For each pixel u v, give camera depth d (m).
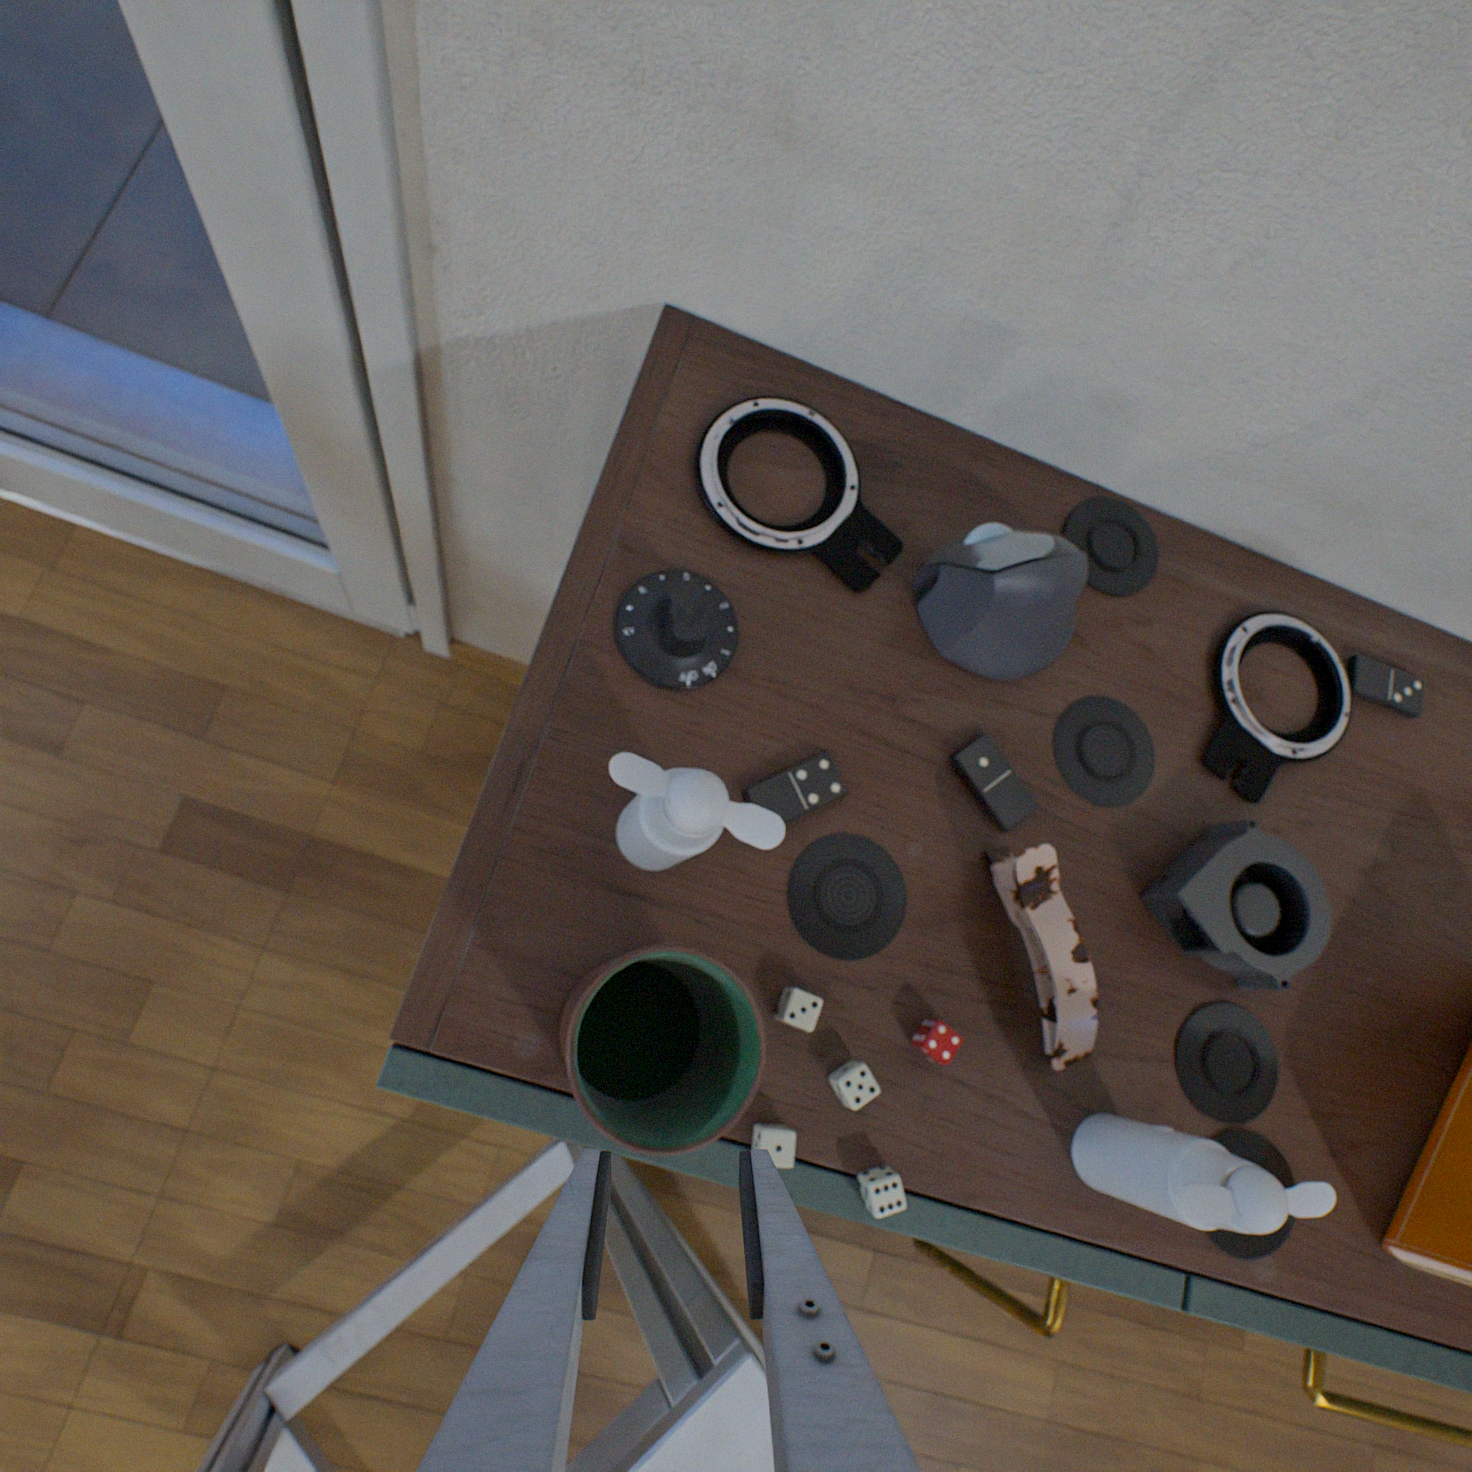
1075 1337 1.253
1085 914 0.499
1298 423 0.474
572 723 0.459
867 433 0.531
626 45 0.388
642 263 0.500
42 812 1.112
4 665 1.135
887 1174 0.435
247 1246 1.067
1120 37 0.333
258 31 0.434
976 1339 1.225
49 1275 1.021
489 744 1.244
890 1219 0.445
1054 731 0.517
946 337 0.488
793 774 0.471
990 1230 0.455
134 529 1.164
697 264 0.490
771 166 0.422
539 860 0.442
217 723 1.175
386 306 0.578
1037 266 0.432
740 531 0.493
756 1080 0.354
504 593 1.006
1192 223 0.391
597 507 0.486
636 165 0.443
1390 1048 0.523
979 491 0.540
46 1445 0.990
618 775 0.355
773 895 0.464
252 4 0.422
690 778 0.357
